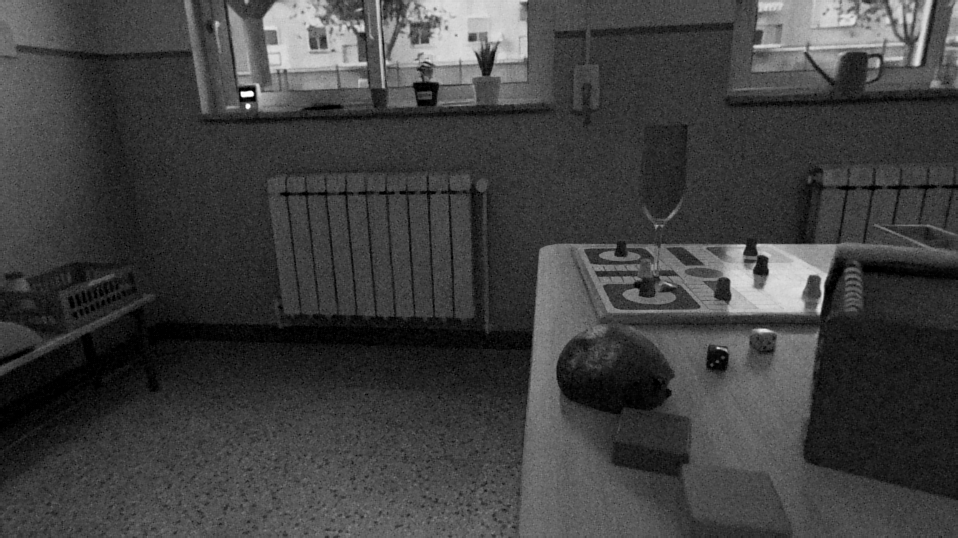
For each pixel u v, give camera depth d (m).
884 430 0.383
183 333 2.578
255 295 2.482
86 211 2.179
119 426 1.878
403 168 2.224
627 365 0.486
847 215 1.926
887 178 1.879
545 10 2.074
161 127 2.316
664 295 0.757
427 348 2.412
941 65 1.878
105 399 2.062
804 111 1.966
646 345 0.503
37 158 1.968
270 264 2.428
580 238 2.206
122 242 2.365
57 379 2.049
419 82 2.098
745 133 2.013
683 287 0.786
